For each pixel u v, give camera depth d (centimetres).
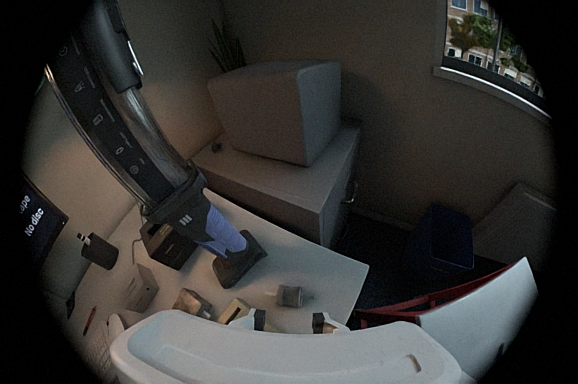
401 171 63.6
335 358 5.3
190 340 5.4
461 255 43.4
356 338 6.9
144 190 8.2
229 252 17.6
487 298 9.9
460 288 26.9
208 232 14.1
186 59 43.1
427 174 55.5
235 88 31.0
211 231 14.3
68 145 17.3
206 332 6.6
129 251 27.9
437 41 21.8
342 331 8.6
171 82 42.7
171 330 5.6
